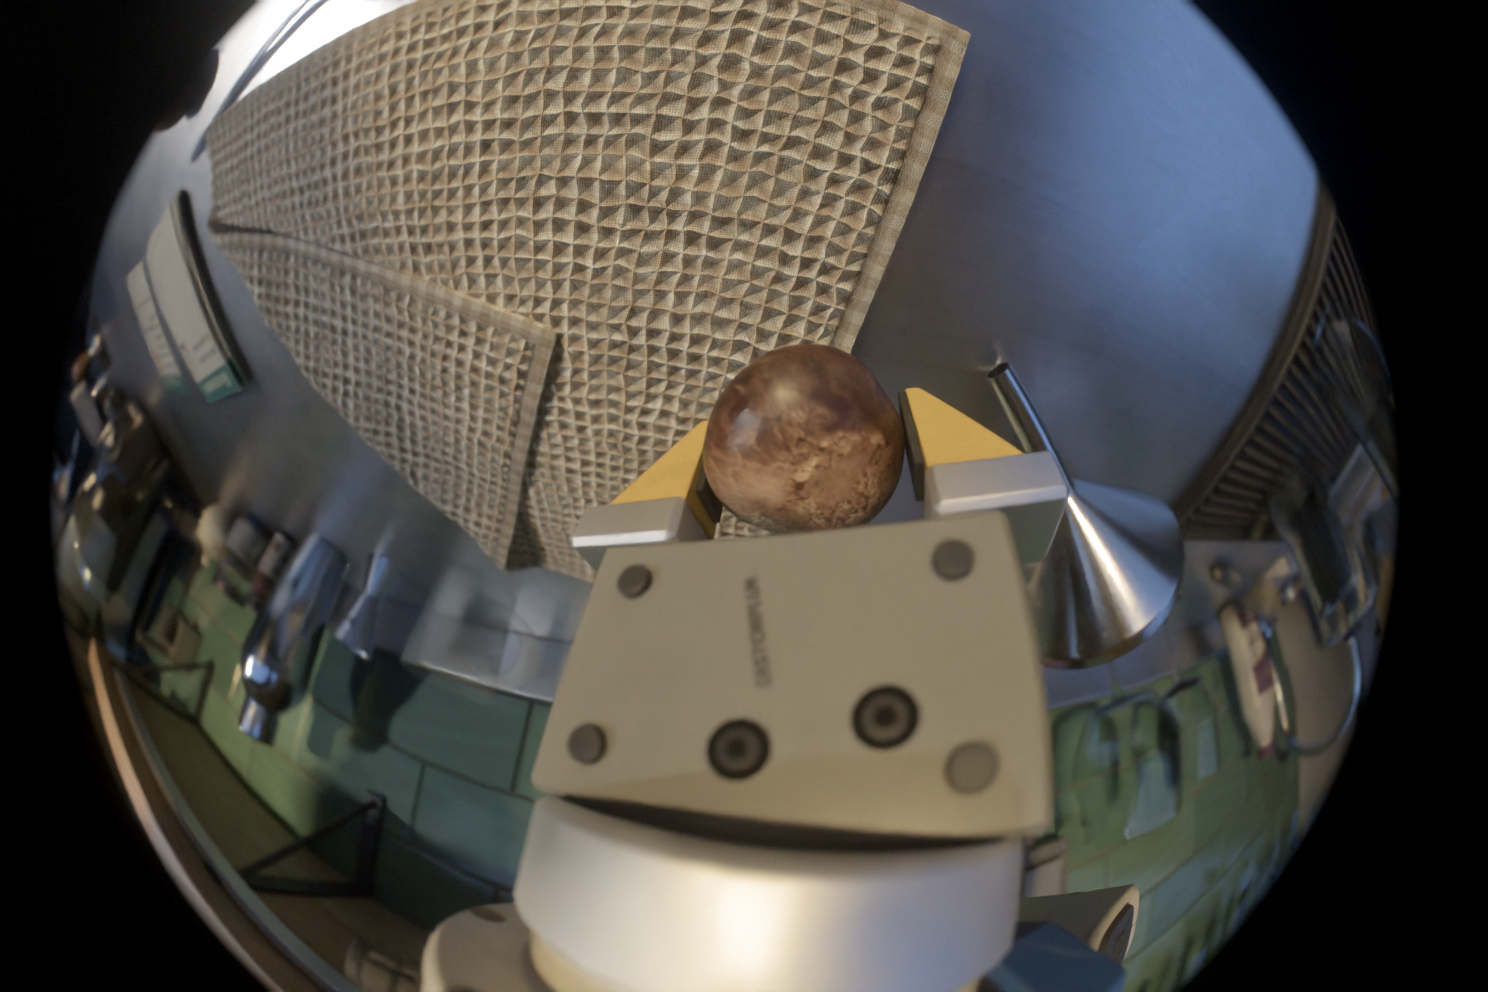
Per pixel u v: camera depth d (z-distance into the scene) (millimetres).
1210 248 62
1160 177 56
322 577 278
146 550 255
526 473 189
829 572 59
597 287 120
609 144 86
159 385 134
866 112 75
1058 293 103
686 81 73
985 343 123
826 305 120
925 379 138
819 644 52
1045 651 127
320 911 84
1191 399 113
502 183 92
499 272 115
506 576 280
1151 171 57
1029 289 105
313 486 226
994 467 67
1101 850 196
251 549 283
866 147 82
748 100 76
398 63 52
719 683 53
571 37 60
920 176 85
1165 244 73
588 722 54
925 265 107
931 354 130
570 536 226
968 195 88
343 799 223
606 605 69
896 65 62
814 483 85
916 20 50
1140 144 52
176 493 291
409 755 278
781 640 55
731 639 57
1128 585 104
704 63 68
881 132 78
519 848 242
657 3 54
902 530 60
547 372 145
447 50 54
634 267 115
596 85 72
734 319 127
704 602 63
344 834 197
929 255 105
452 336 131
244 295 103
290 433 183
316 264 99
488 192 94
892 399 146
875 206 95
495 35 55
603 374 146
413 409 159
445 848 225
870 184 90
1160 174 55
